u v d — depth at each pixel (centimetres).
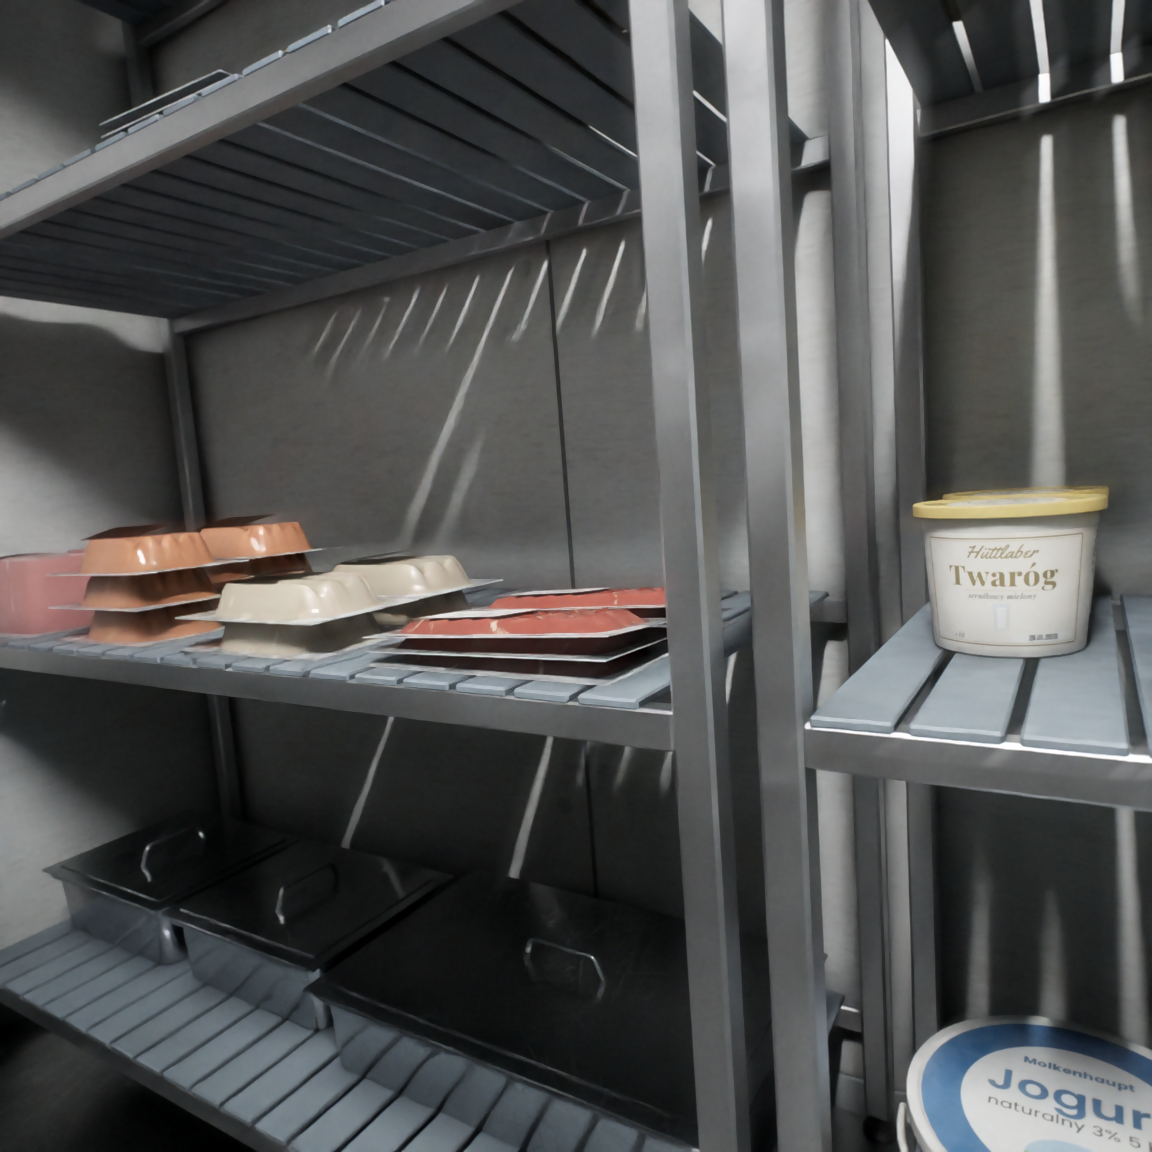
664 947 99.0
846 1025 102.9
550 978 94.5
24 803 140.9
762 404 49.4
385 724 144.0
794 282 49.8
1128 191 79.6
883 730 48.4
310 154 85.4
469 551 128.8
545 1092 78.2
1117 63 76.2
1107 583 84.8
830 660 101.0
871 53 89.7
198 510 159.9
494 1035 85.4
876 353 93.5
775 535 50.0
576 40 67.0
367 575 98.5
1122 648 84.8
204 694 169.5
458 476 128.0
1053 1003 92.9
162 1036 105.9
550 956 98.9
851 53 87.2
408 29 59.5
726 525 105.8
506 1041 84.3
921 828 94.0
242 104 69.6
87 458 149.9
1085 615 61.1
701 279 52.8
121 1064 104.2
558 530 119.5
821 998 54.3
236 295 141.4
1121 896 87.9
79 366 148.7
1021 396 86.6
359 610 85.0
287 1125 89.2
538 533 121.5
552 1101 79.7
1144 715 46.6
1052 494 67.2
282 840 138.6
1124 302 80.9
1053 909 91.6
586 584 118.2
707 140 89.3
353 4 126.4
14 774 139.6
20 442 140.5
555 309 114.8
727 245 100.9
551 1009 88.9
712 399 104.5
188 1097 96.5
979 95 82.2
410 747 141.5
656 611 76.5
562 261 113.2
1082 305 82.7
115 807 154.0
